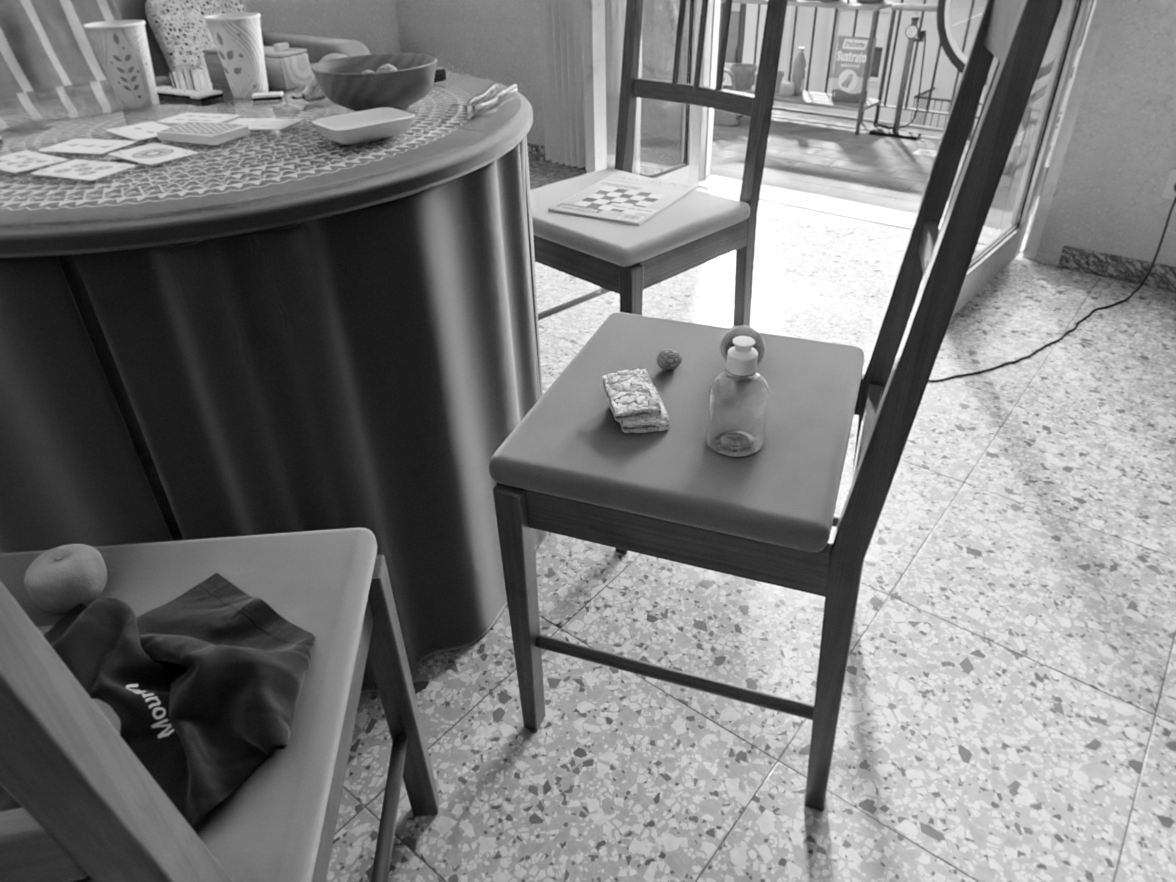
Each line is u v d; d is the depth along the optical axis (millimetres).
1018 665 1215
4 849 331
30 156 937
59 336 798
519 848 994
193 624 678
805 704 953
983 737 1111
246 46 1178
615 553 1448
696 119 3085
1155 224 2316
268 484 927
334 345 896
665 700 1177
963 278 614
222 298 809
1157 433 1732
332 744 599
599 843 998
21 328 789
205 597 711
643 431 922
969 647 1247
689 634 1284
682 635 1282
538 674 1088
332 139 948
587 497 861
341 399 925
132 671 606
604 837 1004
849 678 1203
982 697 1168
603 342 1119
